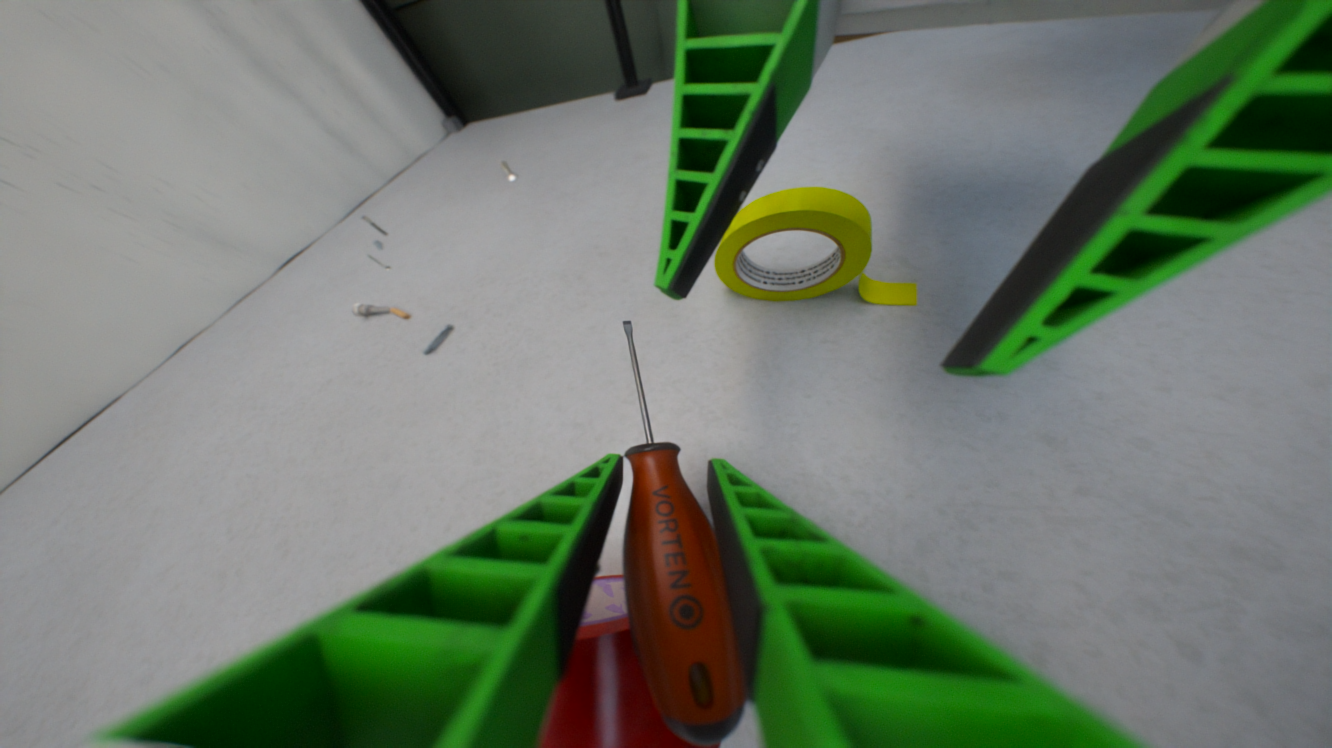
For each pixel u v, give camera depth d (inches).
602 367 9.66
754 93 2.67
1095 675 4.51
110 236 14.57
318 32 20.27
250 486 10.11
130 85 14.53
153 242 15.58
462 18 29.99
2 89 12.25
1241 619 4.50
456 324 12.52
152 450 12.29
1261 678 4.20
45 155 13.06
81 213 13.86
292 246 20.36
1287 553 4.74
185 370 15.25
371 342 13.12
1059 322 2.13
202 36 16.23
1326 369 5.84
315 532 8.64
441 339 12.01
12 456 13.18
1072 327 2.04
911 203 10.68
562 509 2.76
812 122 15.30
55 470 12.98
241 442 11.40
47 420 13.79
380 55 23.56
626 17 28.04
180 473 11.19
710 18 2.98
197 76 16.33
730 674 2.54
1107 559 5.11
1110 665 4.53
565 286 12.34
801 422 7.41
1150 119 2.20
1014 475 5.98
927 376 7.36
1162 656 4.47
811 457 6.94
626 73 22.59
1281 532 4.87
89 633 8.43
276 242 19.69
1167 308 7.04
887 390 7.38
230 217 17.87
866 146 13.16
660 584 2.81
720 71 2.99
